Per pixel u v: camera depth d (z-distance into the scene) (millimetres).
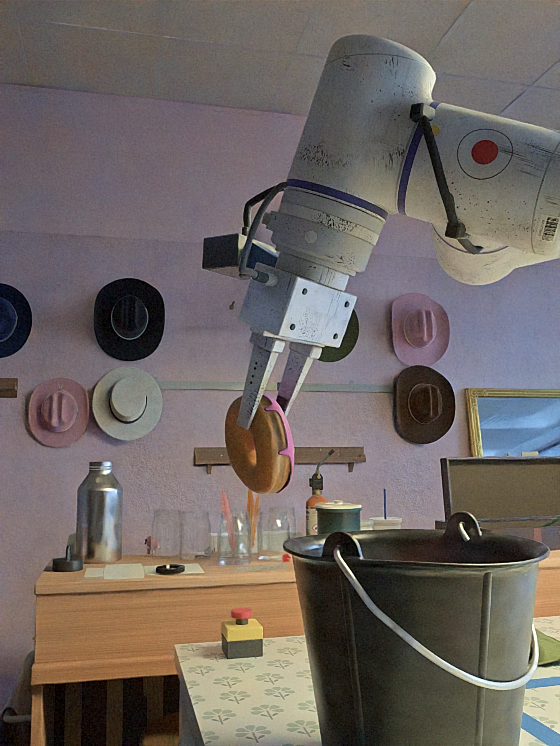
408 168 553
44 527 3011
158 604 1404
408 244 3607
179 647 1295
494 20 2787
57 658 1345
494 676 666
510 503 1975
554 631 1383
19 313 3088
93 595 1377
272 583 1464
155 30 2840
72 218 3213
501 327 3677
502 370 3644
